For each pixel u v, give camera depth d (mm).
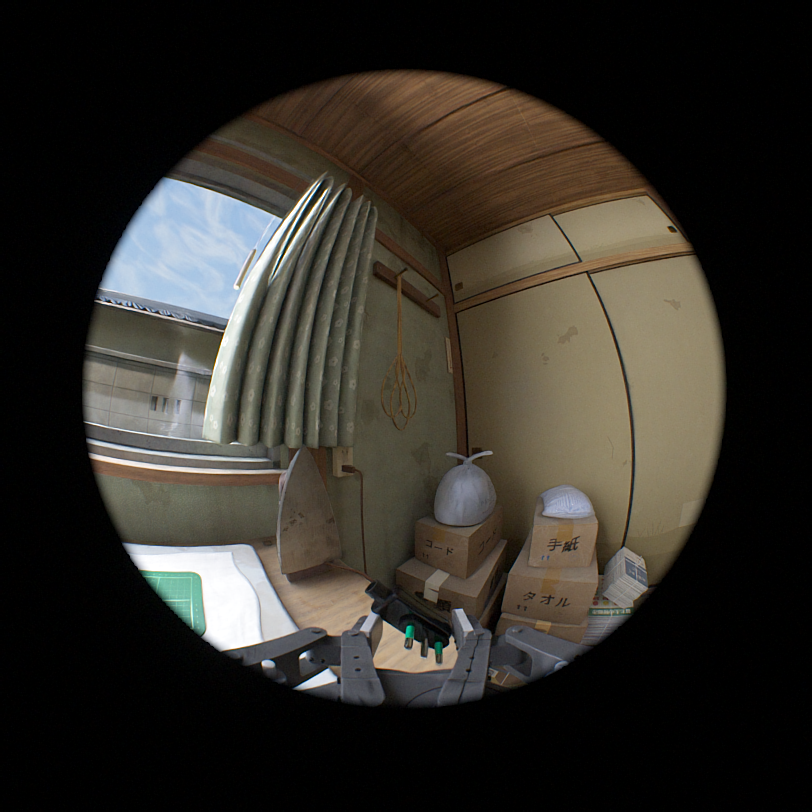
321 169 577
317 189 468
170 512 186
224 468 304
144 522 130
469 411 1145
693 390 328
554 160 492
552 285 877
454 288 1336
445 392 1036
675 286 366
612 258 610
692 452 294
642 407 537
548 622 268
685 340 361
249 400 330
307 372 458
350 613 157
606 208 582
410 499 716
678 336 393
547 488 778
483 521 568
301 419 396
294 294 400
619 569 295
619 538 452
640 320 553
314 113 323
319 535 248
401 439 734
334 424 451
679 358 394
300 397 392
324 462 484
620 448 575
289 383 439
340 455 508
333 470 506
